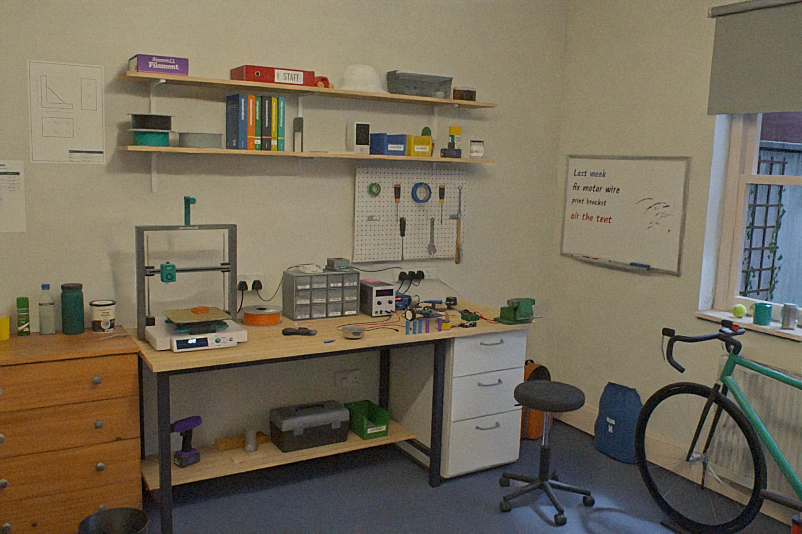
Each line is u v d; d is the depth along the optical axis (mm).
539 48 4238
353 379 3855
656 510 3340
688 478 3694
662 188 3761
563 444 4115
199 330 2995
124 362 2837
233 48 3306
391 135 3711
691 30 3570
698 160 3576
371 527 3106
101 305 3011
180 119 3229
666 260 3762
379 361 3971
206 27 3229
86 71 2997
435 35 3856
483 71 4053
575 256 4271
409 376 3804
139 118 2961
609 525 3187
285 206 3552
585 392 4335
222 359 2808
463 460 3568
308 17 3472
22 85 2883
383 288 3619
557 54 4317
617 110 4013
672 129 3701
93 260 3123
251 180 3443
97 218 3107
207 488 3416
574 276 4370
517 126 4236
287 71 3204
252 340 3090
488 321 3583
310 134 3566
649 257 3857
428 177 3914
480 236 4211
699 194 3581
